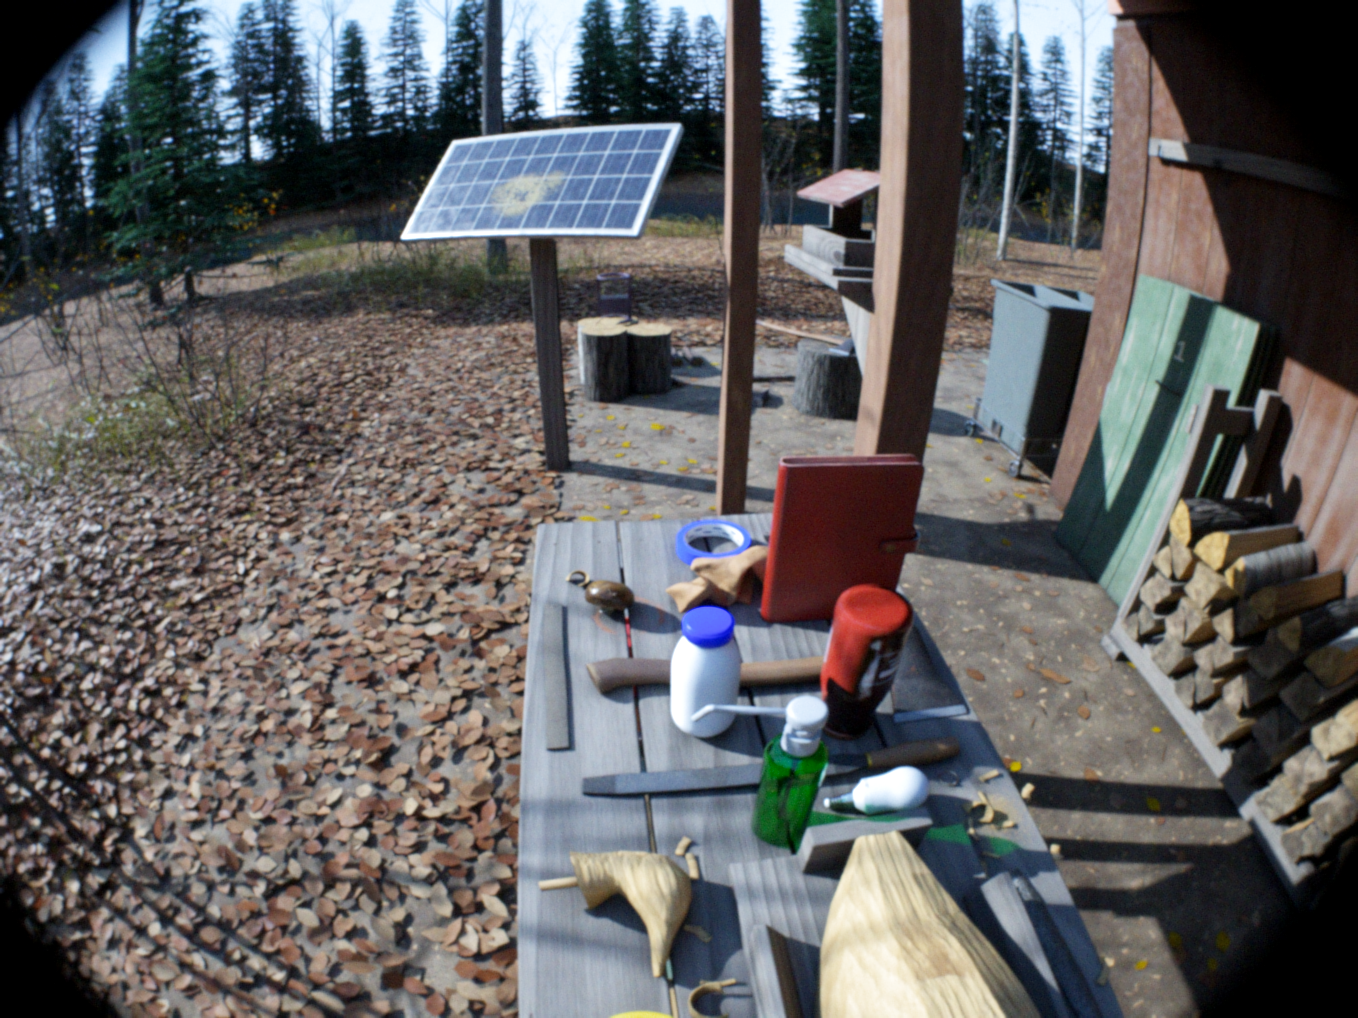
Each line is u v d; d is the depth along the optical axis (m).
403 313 6.503
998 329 2.806
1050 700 1.645
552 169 2.179
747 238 1.922
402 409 4.043
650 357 3.540
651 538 0.971
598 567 0.909
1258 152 1.169
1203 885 1.017
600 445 3.082
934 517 2.523
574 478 2.810
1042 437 2.728
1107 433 2.060
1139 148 1.689
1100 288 2.146
